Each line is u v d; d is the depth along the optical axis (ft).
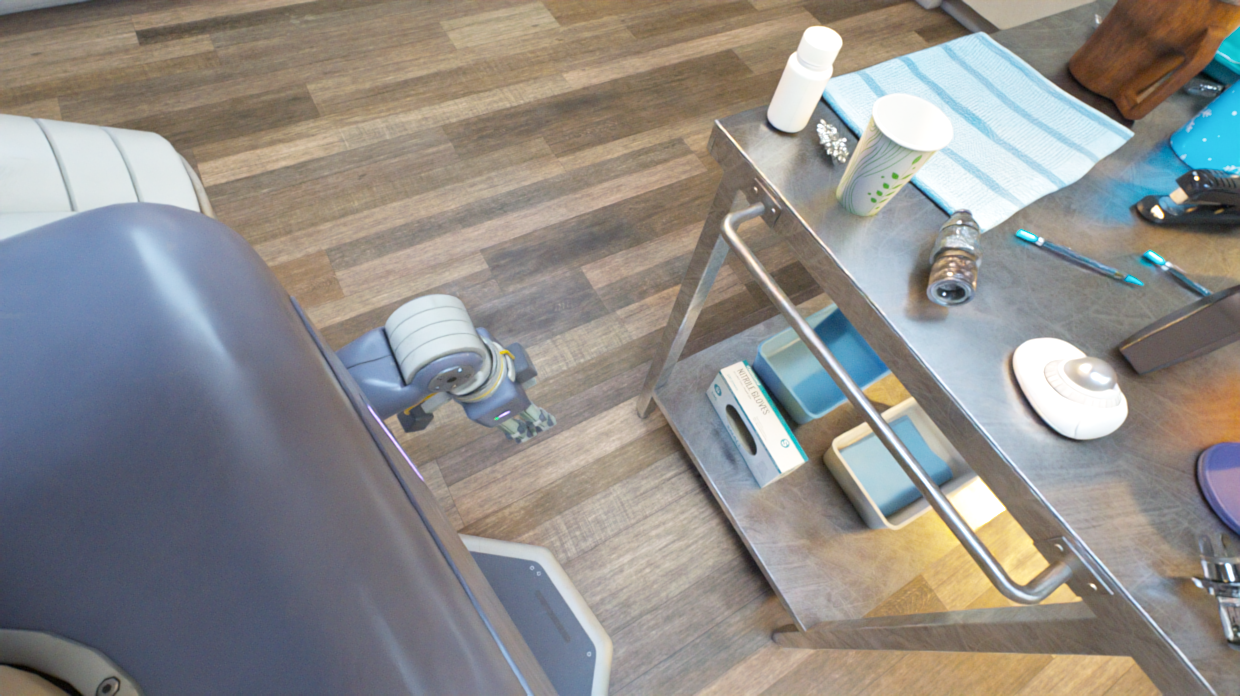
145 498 0.372
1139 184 2.331
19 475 0.370
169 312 0.441
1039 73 2.647
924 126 1.881
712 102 6.844
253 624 0.345
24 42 5.998
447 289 5.133
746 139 2.186
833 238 1.987
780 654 3.996
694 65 7.157
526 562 3.308
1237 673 1.428
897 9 8.379
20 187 0.649
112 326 0.426
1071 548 1.572
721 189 2.428
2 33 6.025
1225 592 1.444
